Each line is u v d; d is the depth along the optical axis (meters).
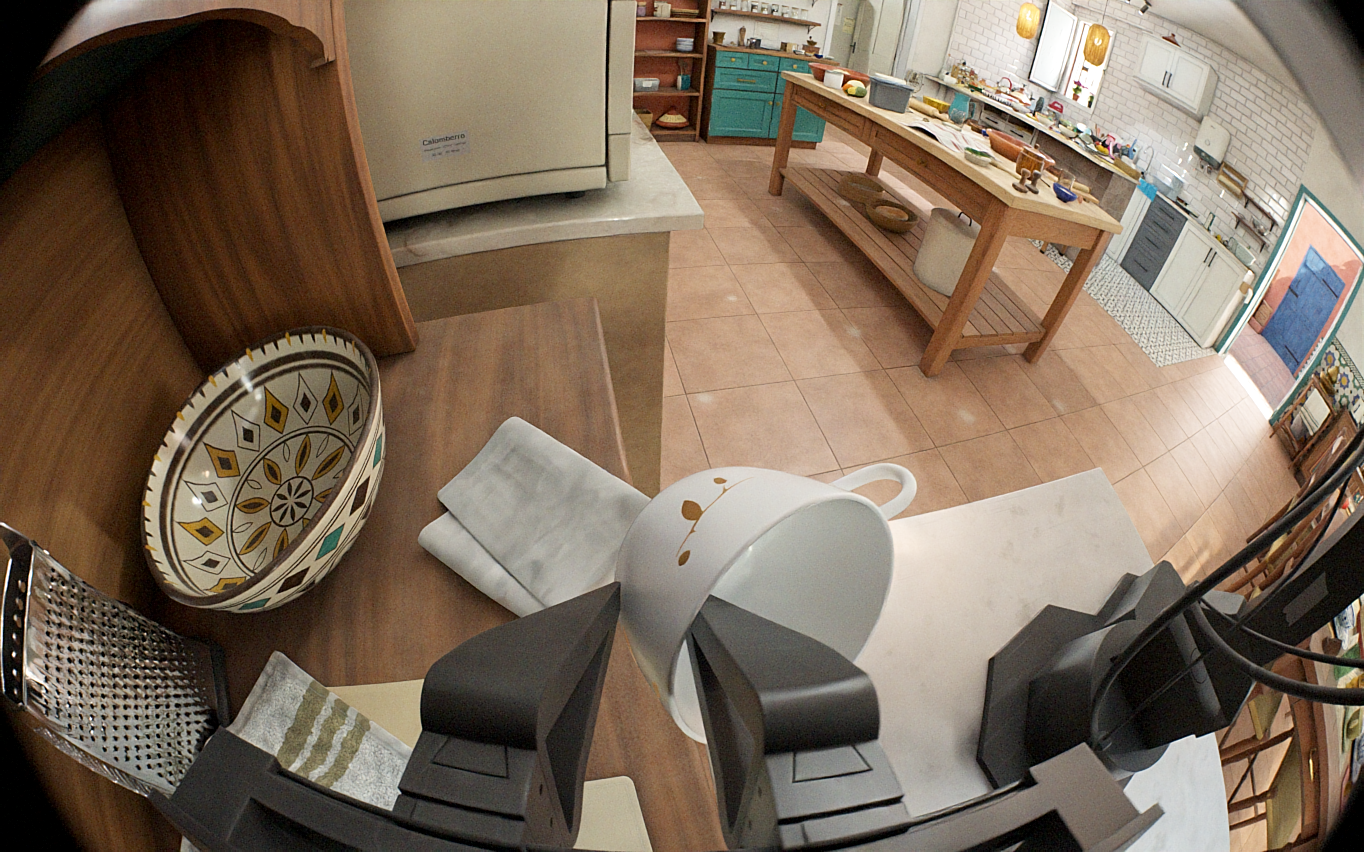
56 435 0.096
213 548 0.217
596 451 0.349
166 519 0.184
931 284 1.891
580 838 0.175
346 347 0.293
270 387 0.296
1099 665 0.218
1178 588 0.279
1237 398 2.227
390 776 0.174
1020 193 1.182
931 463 1.508
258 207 0.243
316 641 0.221
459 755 0.052
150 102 0.114
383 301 0.356
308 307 0.328
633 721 0.227
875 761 0.056
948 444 1.575
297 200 0.257
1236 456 1.731
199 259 0.240
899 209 2.309
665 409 1.569
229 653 0.192
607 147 0.585
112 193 0.131
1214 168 2.149
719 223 2.527
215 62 0.136
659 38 3.069
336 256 0.307
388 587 0.258
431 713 0.055
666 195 0.671
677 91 3.284
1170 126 2.468
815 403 1.647
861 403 1.668
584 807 0.187
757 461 1.459
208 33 0.113
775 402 1.633
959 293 1.529
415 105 0.442
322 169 0.250
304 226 0.276
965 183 1.384
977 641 0.313
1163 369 2.214
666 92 3.226
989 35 3.308
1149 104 2.602
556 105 0.509
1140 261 3.140
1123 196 2.590
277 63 0.171
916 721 0.273
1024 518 0.395
